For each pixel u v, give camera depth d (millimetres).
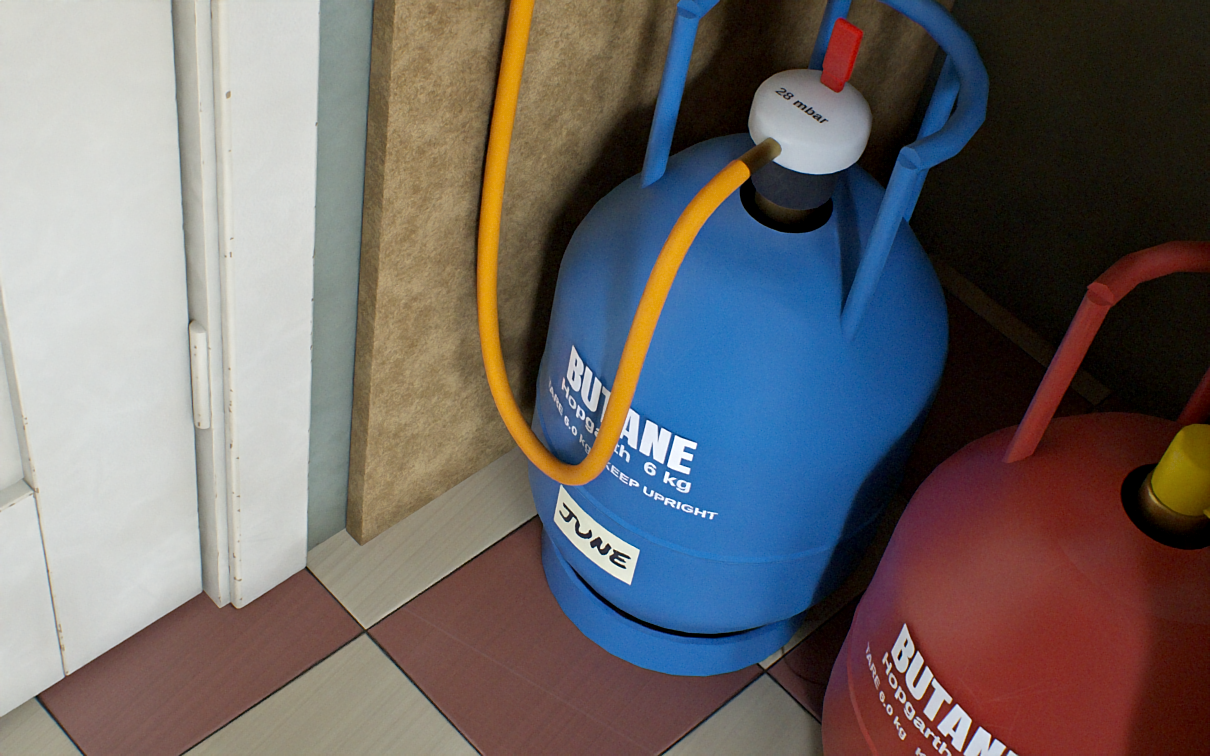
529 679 1269
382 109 1006
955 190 1543
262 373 1099
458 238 1140
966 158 1516
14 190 886
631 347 1000
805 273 1040
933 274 1129
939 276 1581
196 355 1066
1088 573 930
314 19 922
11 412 1015
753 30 1236
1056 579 935
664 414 1058
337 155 1030
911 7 1027
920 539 1009
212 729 1214
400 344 1175
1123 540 938
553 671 1276
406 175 1054
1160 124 1355
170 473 1145
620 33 1119
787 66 1307
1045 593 937
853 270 1049
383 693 1248
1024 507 961
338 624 1279
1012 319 1558
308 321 1098
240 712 1226
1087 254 1467
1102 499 954
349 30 966
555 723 1250
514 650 1283
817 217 1237
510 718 1248
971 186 1527
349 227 1085
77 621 1181
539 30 1054
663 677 1284
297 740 1217
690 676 1288
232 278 1016
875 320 1053
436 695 1252
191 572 1243
